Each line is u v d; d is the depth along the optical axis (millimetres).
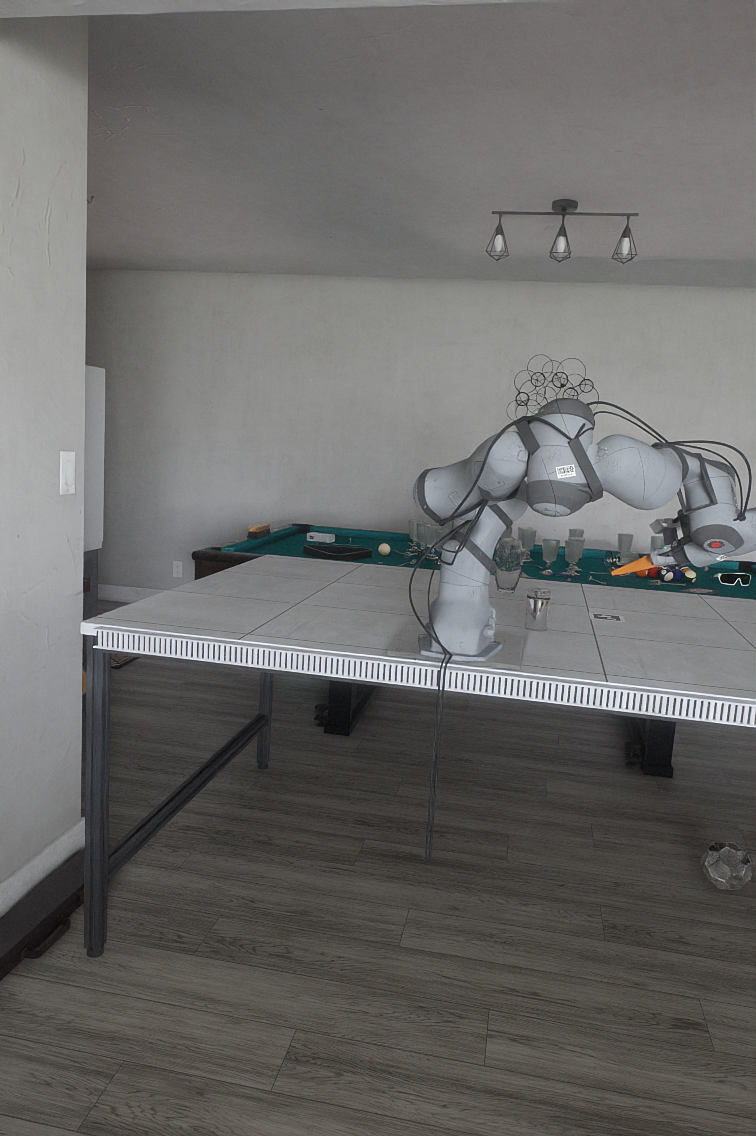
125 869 2426
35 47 1933
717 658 1931
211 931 2153
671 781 3362
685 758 3634
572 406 1486
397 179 3413
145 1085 1635
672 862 2684
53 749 2287
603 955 2159
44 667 2206
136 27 2260
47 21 1968
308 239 4544
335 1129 1560
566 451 1462
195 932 2144
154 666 4510
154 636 1817
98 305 5837
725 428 5178
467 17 2095
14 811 2132
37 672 2176
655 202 3497
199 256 5172
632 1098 1683
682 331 5146
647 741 3425
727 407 5158
